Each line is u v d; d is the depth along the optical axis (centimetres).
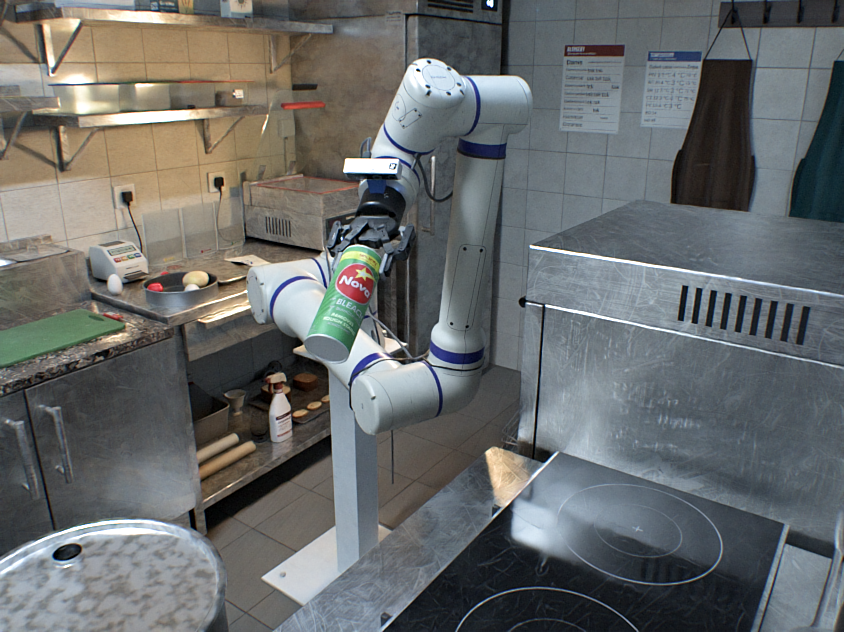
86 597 117.2
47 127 229.4
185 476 219.3
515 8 327.6
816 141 267.2
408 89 105.9
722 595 82.9
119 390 193.2
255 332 238.9
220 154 291.3
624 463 122.4
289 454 269.5
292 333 173.7
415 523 112.0
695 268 107.7
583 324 119.7
